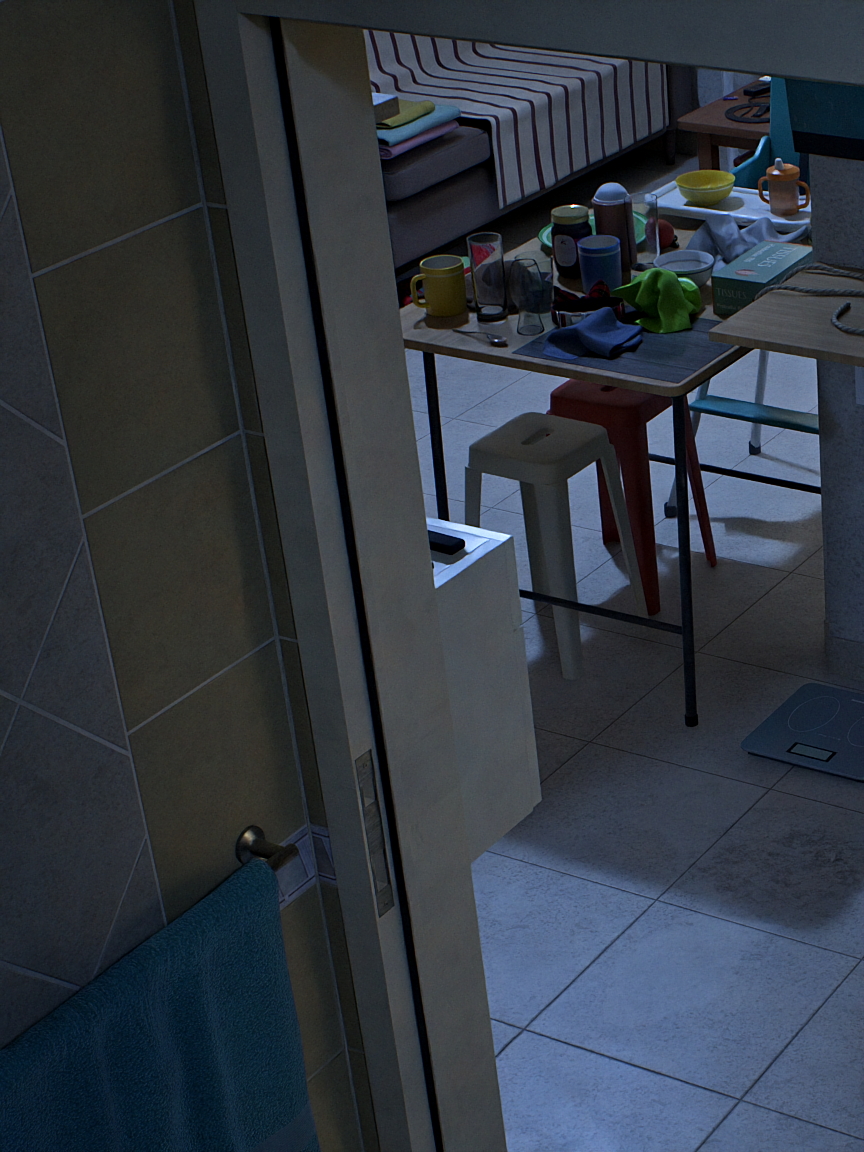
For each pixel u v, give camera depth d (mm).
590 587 5071
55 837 1986
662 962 3870
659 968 3856
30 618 1907
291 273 1996
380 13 1806
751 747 4414
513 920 3985
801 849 4155
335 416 2072
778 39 1654
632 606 4988
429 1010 2405
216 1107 2155
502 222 7269
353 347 2091
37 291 1840
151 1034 2050
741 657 4779
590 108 7116
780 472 5575
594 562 5177
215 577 2097
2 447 1842
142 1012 2036
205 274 2003
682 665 4756
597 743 4493
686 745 4479
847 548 4557
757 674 4715
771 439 5748
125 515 1979
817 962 3860
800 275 4225
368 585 2163
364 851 2271
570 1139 3488
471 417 5914
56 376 1876
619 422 4789
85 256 1877
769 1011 3748
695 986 3810
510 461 4573
